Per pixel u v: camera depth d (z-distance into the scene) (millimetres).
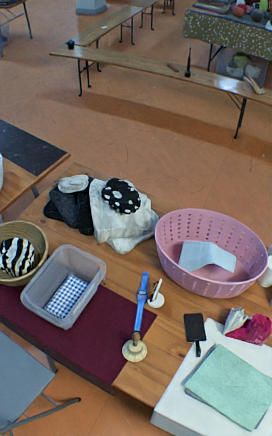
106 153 2981
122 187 1448
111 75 3832
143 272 1399
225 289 1230
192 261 1318
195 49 4362
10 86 3721
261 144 3122
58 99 3513
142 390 1117
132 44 4385
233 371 1124
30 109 3406
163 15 5240
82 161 2917
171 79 3797
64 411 1729
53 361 1774
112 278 1384
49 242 1481
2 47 4472
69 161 2916
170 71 2983
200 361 1182
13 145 1870
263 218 2580
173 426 1175
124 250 1437
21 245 1356
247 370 1125
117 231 1440
